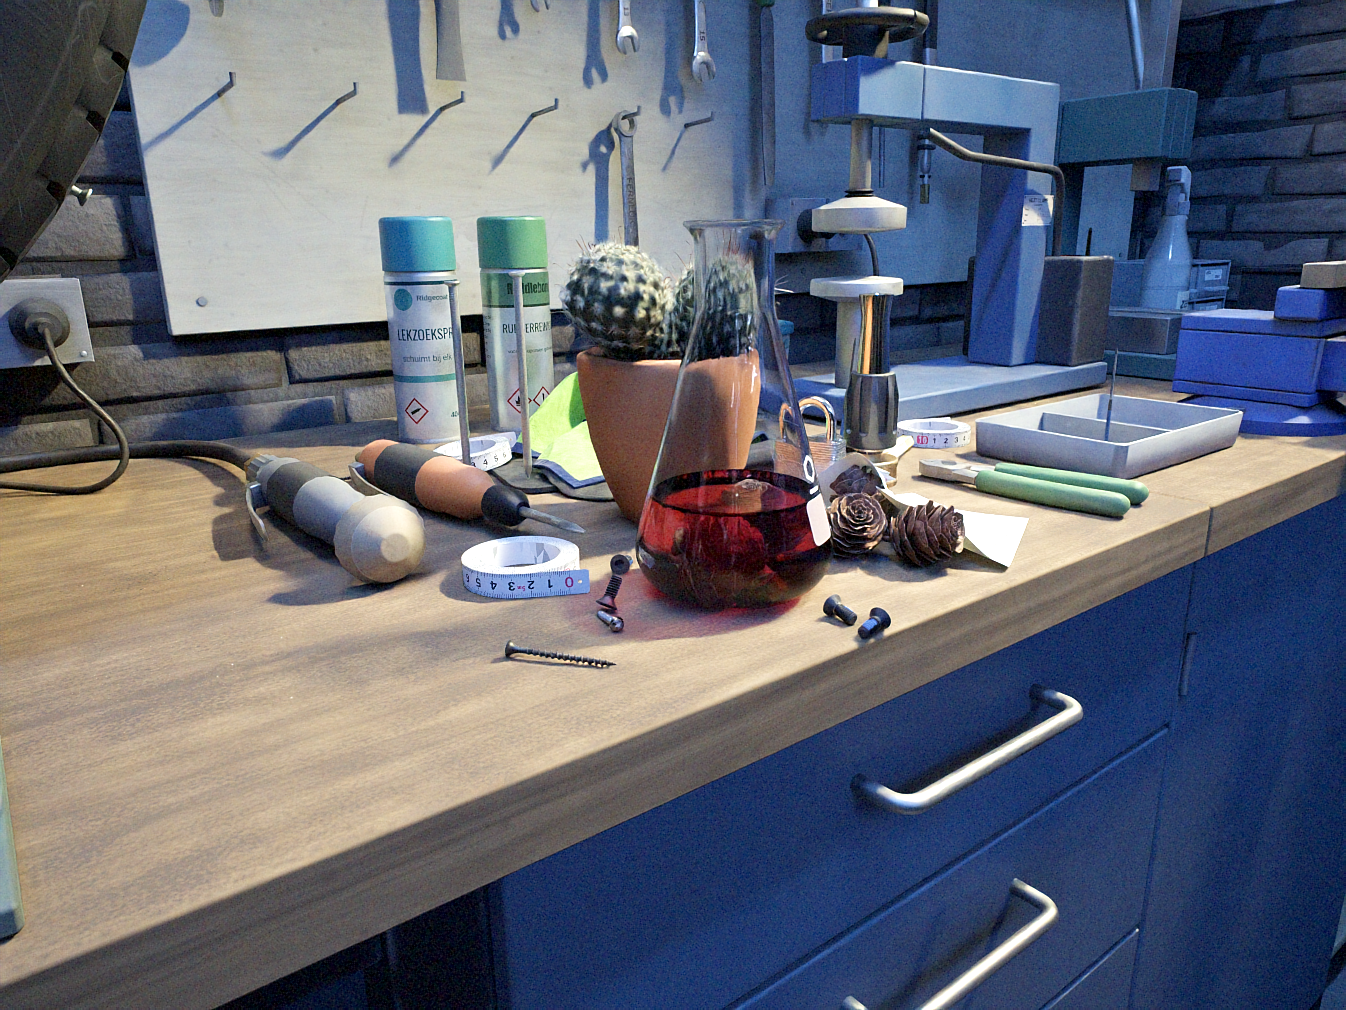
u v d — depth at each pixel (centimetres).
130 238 82.8
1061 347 105.8
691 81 112.1
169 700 38.4
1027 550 54.6
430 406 84.8
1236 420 77.9
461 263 99.6
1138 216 184.3
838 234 126.0
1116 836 70.1
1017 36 146.8
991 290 105.9
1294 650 85.5
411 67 92.1
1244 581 74.6
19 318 71.8
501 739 35.0
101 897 26.9
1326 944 116.8
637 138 109.3
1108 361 118.6
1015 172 101.0
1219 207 173.0
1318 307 80.1
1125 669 64.9
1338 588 89.4
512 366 88.4
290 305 90.1
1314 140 159.4
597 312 52.0
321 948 29.4
